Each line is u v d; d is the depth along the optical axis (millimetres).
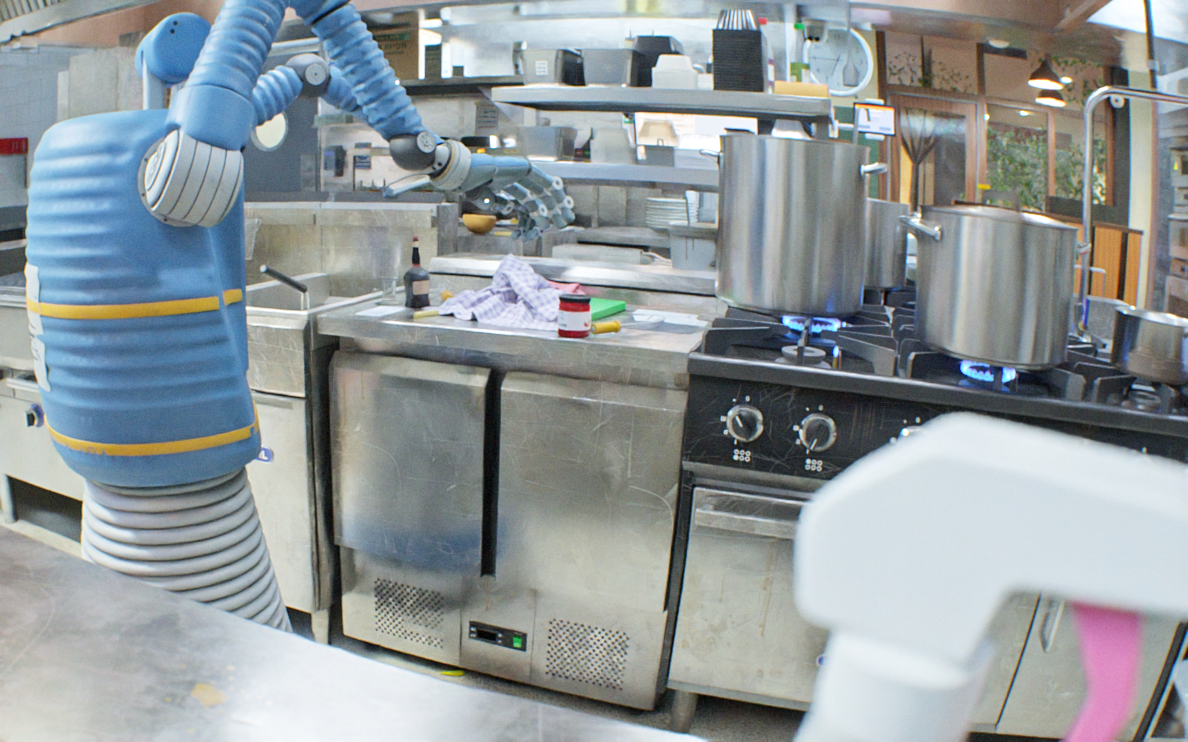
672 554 1723
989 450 122
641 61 2326
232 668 546
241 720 489
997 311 1223
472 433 1863
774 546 1557
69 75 3532
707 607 1648
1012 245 1185
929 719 128
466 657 2032
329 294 2651
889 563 136
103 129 1216
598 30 4667
